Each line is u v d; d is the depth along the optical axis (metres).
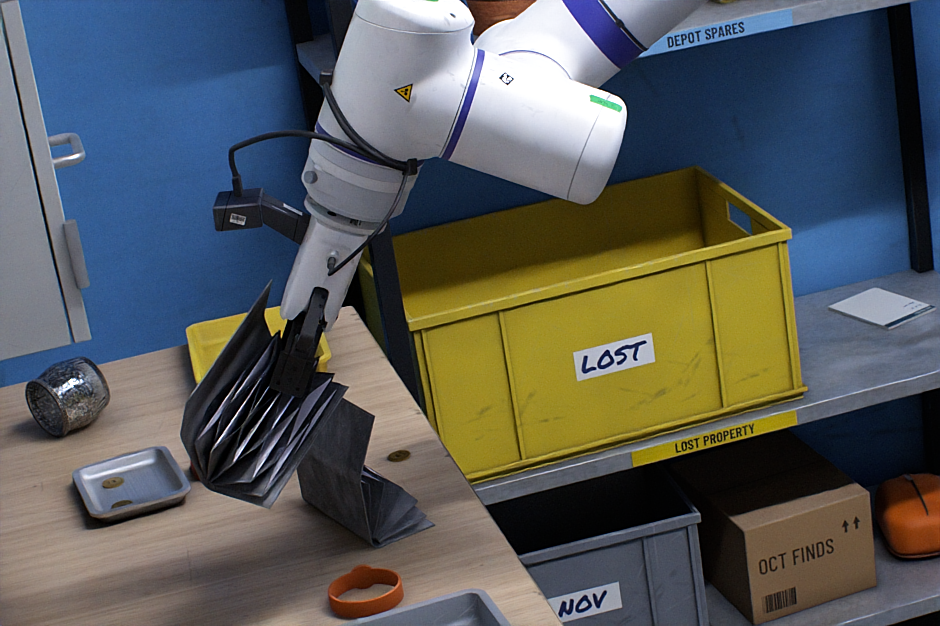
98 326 3.413
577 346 3.173
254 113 3.374
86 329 1.930
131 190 3.361
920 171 3.643
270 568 2.141
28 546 2.268
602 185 1.899
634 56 2.025
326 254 1.922
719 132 3.580
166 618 2.074
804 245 3.682
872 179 3.678
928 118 3.670
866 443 3.832
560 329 3.158
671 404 3.243
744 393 3.271
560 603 3.358
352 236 1.921
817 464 3.562
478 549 2.114
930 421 3.800
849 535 3.454
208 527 2.249
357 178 1.894
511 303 3.118
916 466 3.874
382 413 2.459
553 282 3.533
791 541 3.421
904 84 3.587
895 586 3.493
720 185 3.436
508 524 3.615
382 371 2.575
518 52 1.962
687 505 3.389
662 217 3.551
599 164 1.885
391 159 1.884
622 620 3.392
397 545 2.148
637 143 3.550
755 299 3.229
